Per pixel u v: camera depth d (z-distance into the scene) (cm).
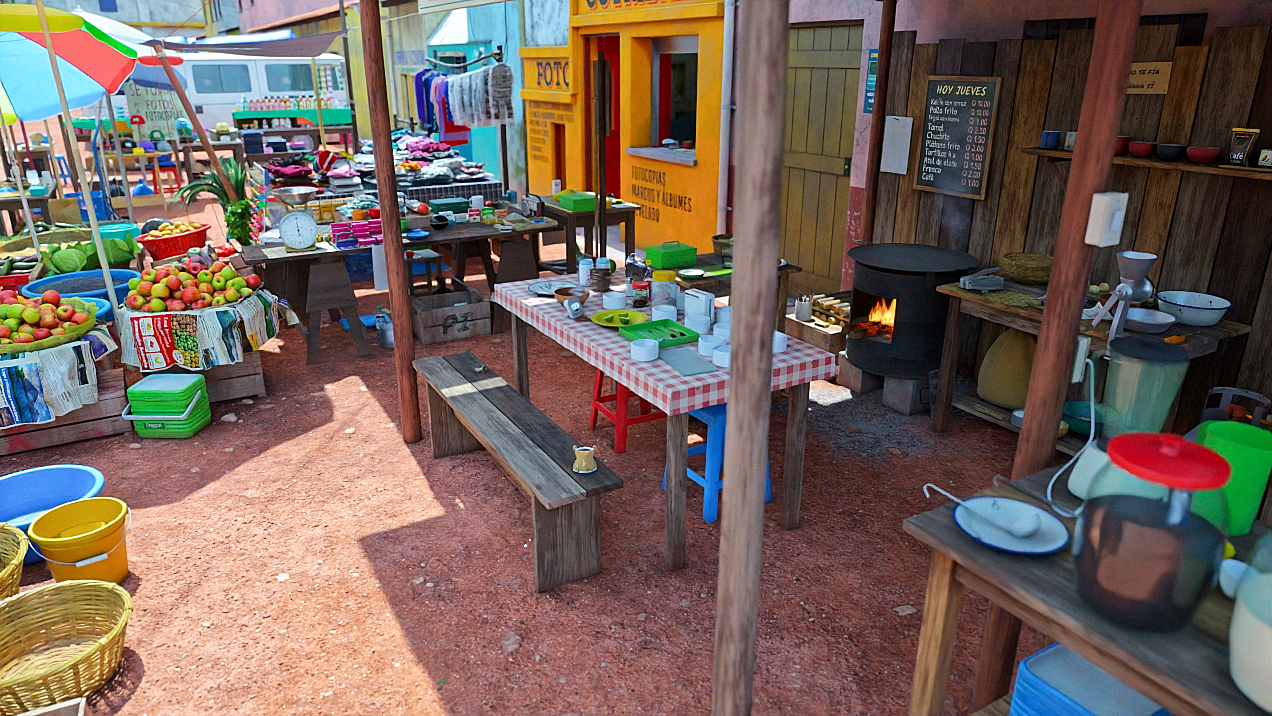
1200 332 324.3
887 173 493.8
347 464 379.5
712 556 309.2
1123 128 370.6
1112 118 177.0
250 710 235.9
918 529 177.8
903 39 466.9
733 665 170.5
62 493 333.5
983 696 232.1
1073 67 385.4
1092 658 153.1
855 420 424.7
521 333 397.3
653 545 316.3
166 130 1122.9
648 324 328.3
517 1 958.1
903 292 413.7
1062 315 193.1
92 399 385.8
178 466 377.6
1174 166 331.9
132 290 431.3
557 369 495.8
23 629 254.0
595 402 407.2
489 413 325.1
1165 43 349.4
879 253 445.5
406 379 388.7
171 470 373.7
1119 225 183.5
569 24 839.7
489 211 570.4
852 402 447.4
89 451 392.5
